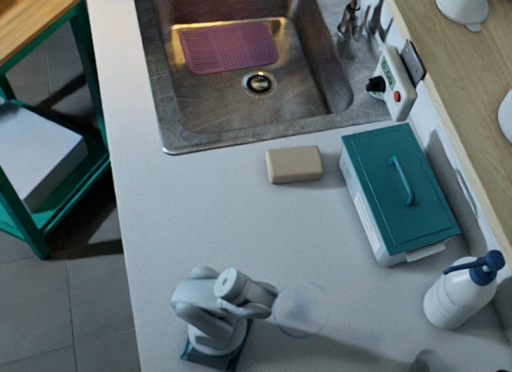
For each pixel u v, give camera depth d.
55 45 2.183
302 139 1.203
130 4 1.273
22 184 1.626
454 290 0.943
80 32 1.398
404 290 1.082
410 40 0.794
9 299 1.680
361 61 1.364
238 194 1.096
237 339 0.881
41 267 1.750
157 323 0.935
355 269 1.078
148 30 1.245
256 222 1.076
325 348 0.986
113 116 1.114
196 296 0.766
